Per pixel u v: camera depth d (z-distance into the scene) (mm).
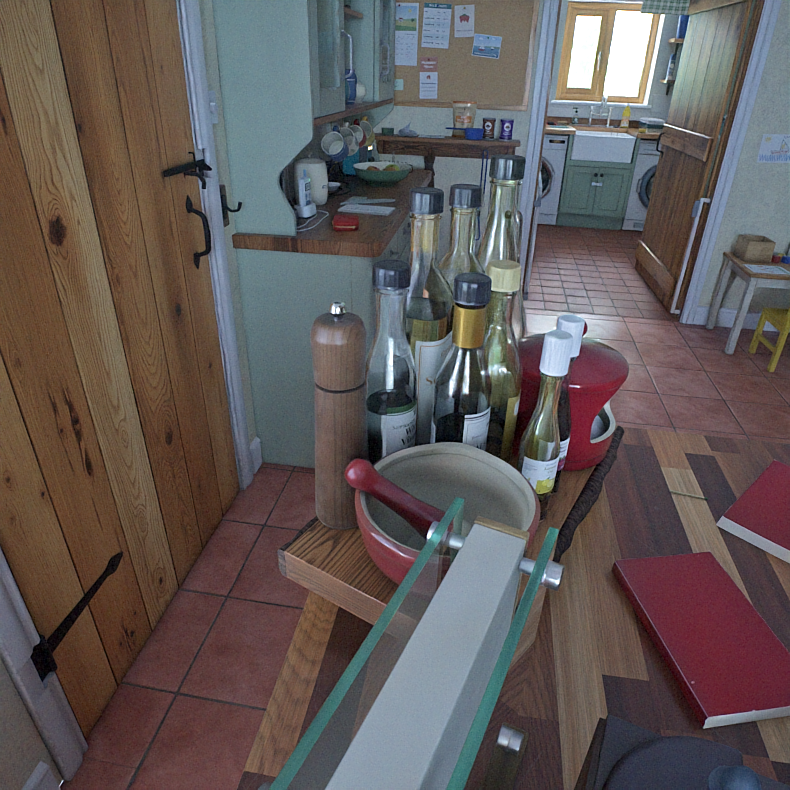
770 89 3023
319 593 540
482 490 551
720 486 764
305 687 503
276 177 1763
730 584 596
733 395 2876
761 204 3299
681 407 2759
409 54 3204
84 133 1132
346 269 1855
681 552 657
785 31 2891
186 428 1680
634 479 774
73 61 1079
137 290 1369
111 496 1348
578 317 541
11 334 1005
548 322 3638
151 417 1487
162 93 1382
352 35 2442
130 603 1471
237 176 1780
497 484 536
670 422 2638
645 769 313
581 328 533
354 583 511
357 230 1923
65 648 1230
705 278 3550
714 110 3322
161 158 1409
